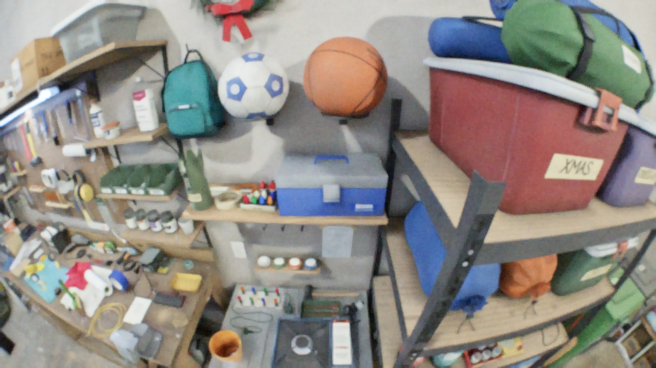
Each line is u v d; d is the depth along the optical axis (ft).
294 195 2.502
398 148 2.418
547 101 0.859
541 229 1.137
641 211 1.161
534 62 1.000
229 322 3.505
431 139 2.407
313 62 1.877
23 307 3.618
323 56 1.814
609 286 1.750
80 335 3.691
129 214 3.185
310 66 1.908
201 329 5.477
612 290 1.681
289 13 2.224
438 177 1.714
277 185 2.444
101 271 3.310
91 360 3.659
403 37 2.327
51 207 3.401
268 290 4.162
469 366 2.361
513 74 0.941
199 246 3.938
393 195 3.329
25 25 1.560
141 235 3.200
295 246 3.832
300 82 2.617
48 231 3.175
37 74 1.490
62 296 2.551
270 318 3.649
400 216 3.381
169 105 2.283
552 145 0.982
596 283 1.816
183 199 3.444
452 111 1.834
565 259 1.808
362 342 3.293
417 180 1.834
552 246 1.109
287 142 2.981
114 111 2.700
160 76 2.512
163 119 2.805
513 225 1.192
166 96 2.265
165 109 2.340
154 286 3.281
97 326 2.349
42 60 1.505
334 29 2.315
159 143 2.978
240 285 4.218
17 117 2.360
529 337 2.560
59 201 3.391
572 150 0.989
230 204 2.688
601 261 1.531
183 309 3.002
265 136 2.944
